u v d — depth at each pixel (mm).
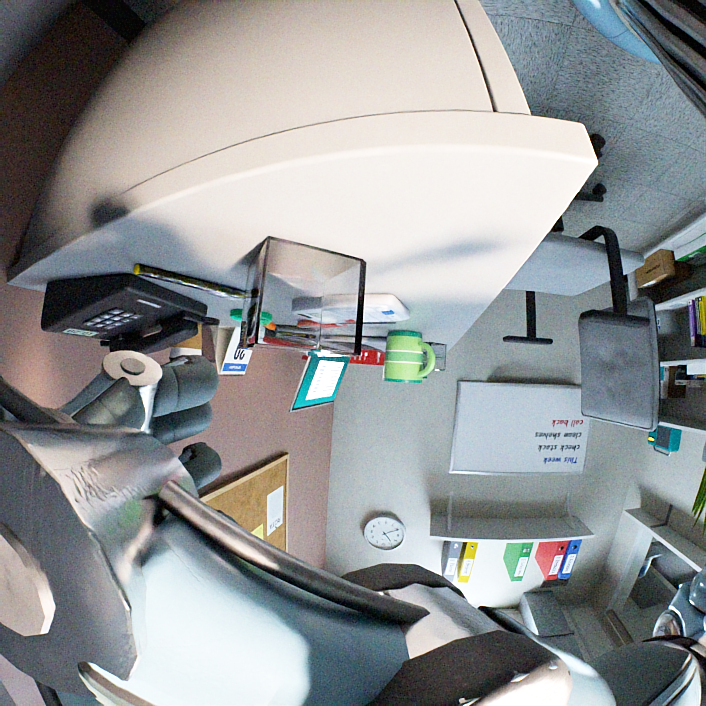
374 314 367
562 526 1384
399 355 607
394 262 225
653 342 594
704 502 571
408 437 1864
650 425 587
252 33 154
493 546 1622
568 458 1546
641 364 638
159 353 640
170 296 343
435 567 1711
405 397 1893
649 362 606
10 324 279
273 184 125
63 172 238
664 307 1018
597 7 142
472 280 247
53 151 285
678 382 883
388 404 1919
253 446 1068
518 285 1000
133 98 199
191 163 128
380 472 1890
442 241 177
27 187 261
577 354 1604
